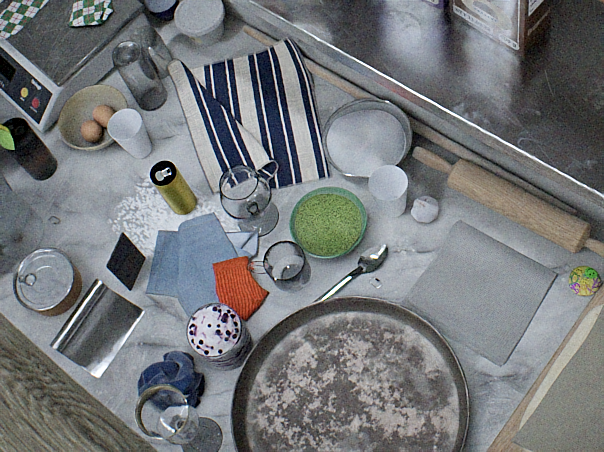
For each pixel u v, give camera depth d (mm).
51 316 1597
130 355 1551
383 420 1472
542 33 1157
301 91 1850
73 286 1590
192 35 1864
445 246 1637
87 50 1808
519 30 1107
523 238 1648
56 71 1783
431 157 1703
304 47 1858
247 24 1933
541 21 1131
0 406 2366
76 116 1818
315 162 1756
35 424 2336
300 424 1473
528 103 1112
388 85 1155
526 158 1077
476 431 1456
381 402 1490
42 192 1745
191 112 1833
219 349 1457
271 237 1673
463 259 1623
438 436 1453
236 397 1473
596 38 1161
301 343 1555
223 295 1598
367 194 1714
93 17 1835
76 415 2351
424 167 1741
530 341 1539
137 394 1510
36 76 1811
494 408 1476
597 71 1133
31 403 2371
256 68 1887
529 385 1495
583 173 1055
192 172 1758
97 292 1601
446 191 1710
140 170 1765
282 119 1815
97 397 1508
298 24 1197
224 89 1862
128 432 2323
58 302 1560
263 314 1588
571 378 1465
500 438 1430
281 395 1503
